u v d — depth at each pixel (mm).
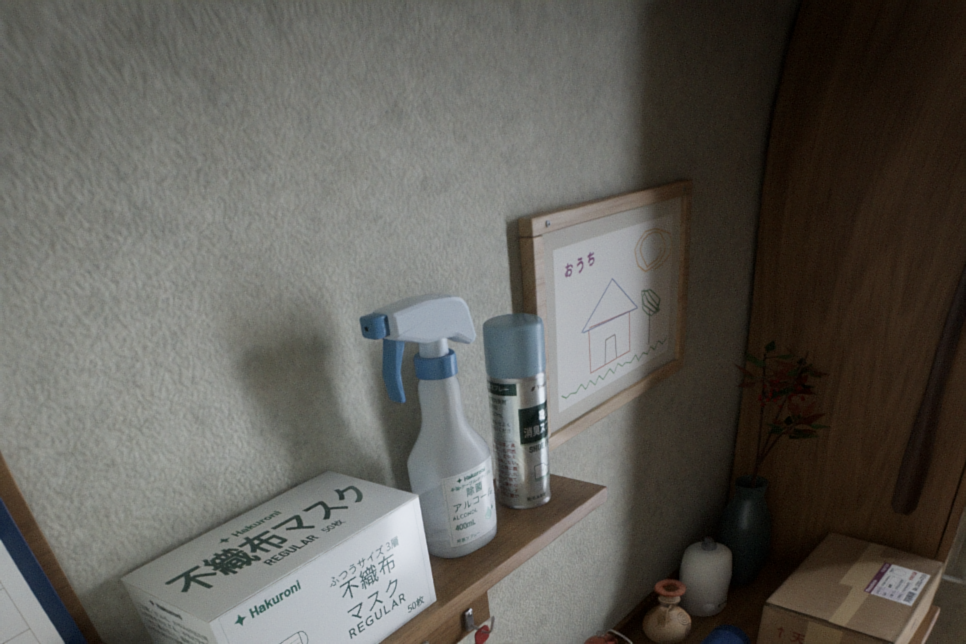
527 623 955
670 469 1120
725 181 927
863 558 1152
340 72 473
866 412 1096
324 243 517
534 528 685
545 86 620
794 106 923
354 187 516
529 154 637
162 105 401
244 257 475
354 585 520
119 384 445
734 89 860
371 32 481
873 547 1175
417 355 565
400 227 563
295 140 467
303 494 558
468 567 642
